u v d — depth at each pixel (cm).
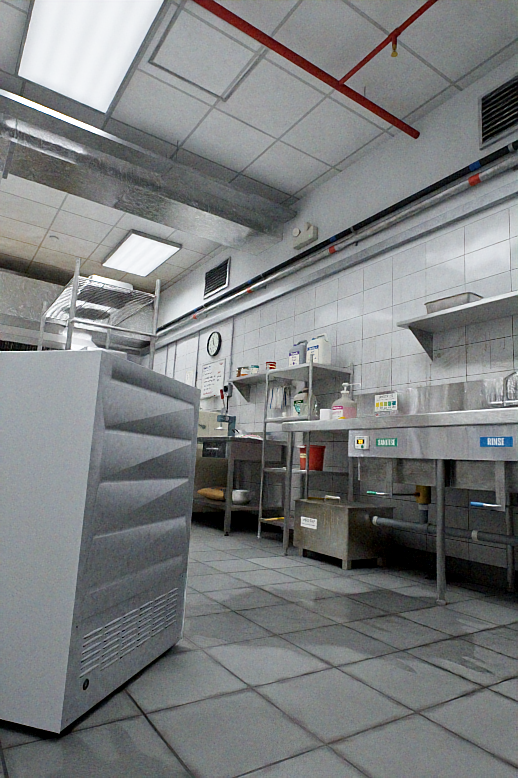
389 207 369.0
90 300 281.2
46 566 108.0
